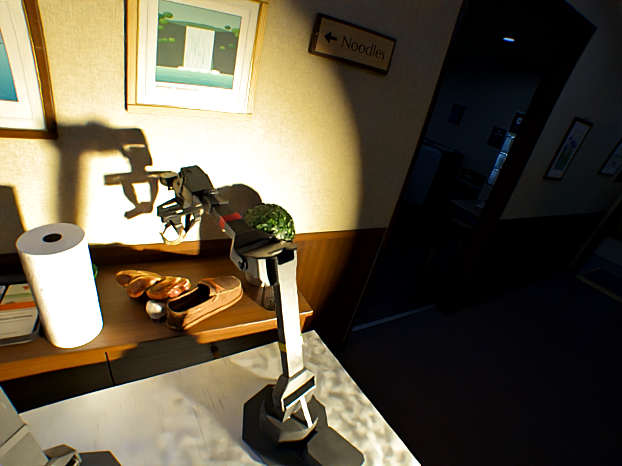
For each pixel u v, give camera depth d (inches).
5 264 32.39
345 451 23.64
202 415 26.08
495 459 55.58
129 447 22.27
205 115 34.23
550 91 64.35
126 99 30.21
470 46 161.84
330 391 31.00
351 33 36.13
